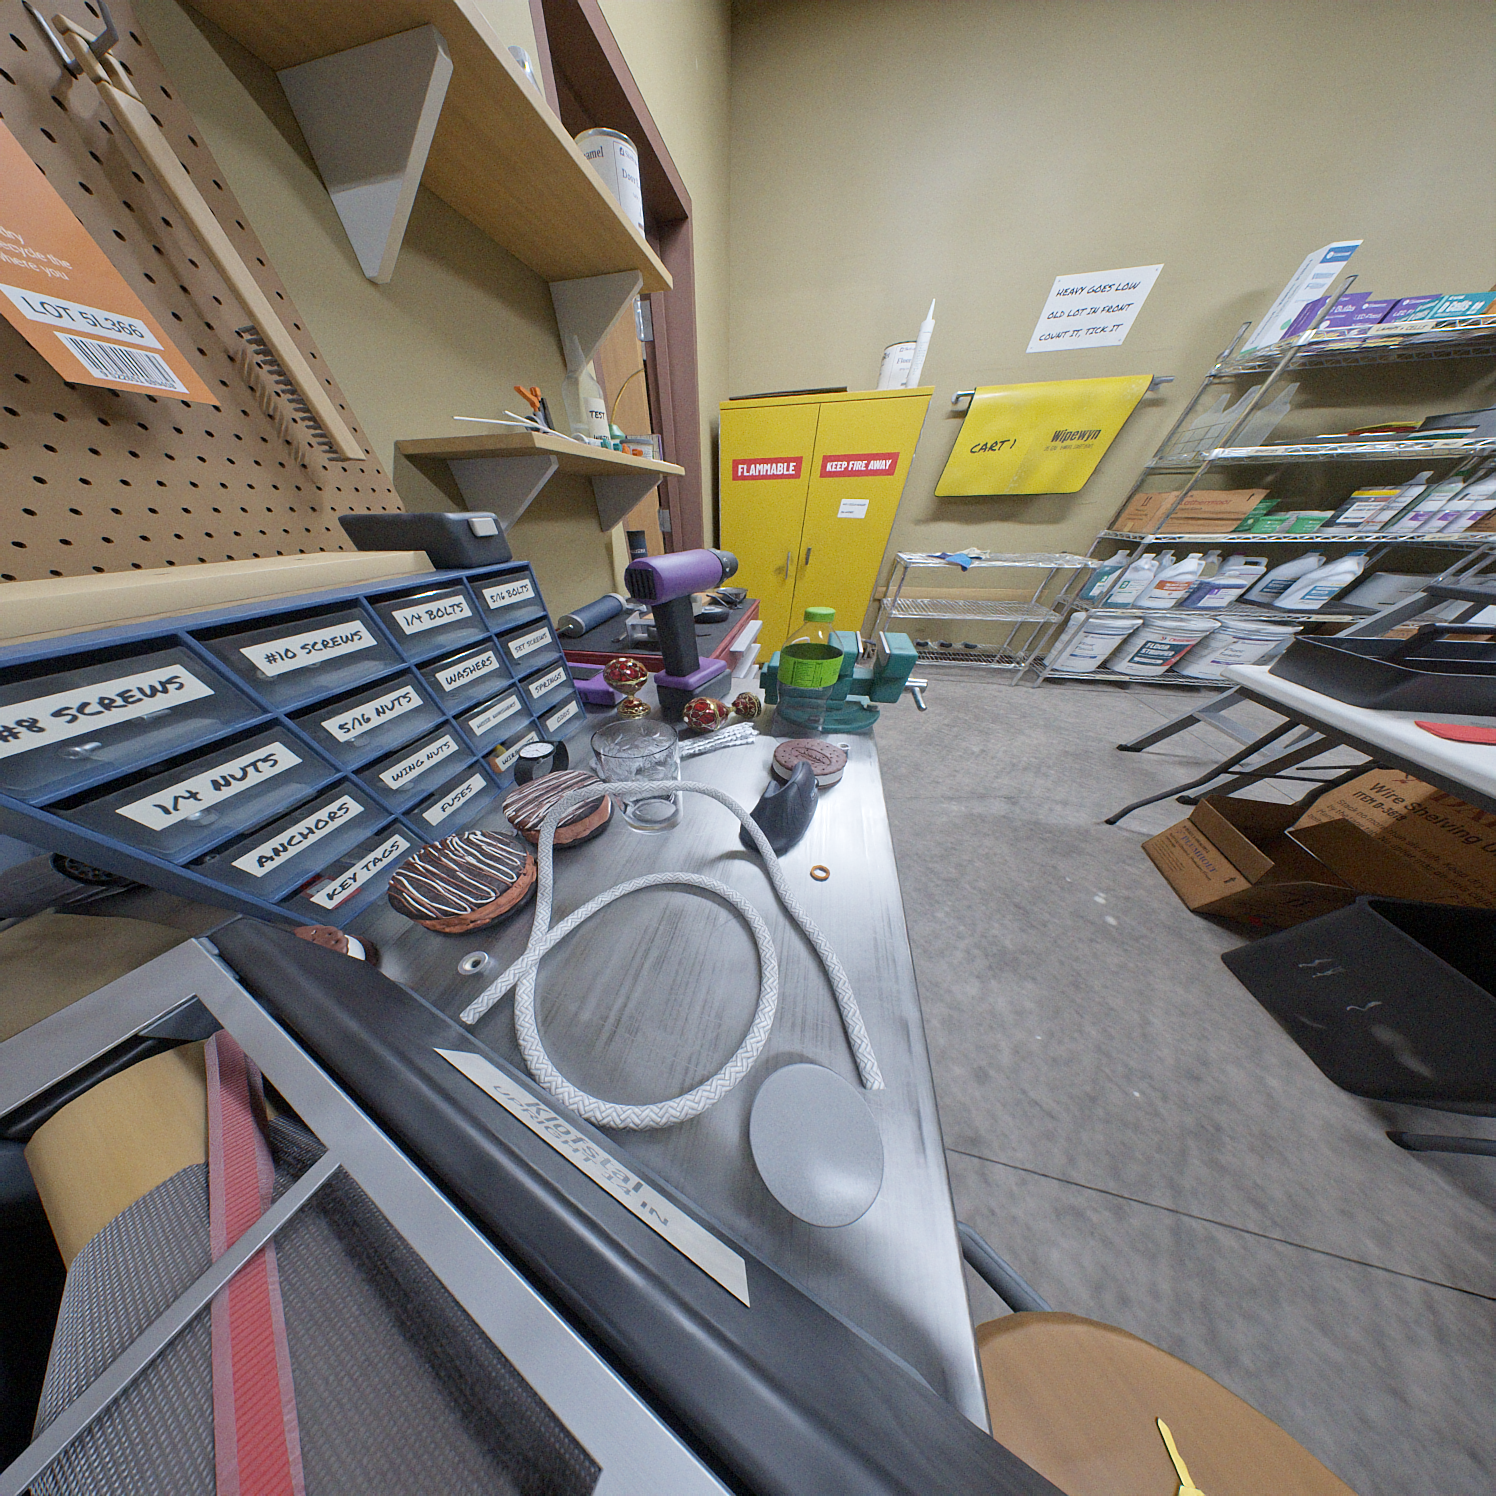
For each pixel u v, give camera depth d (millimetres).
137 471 348
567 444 589
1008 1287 361
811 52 1305
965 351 1722
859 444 1722
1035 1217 634
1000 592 2403
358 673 273
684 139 1153
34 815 156
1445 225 1302
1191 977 947
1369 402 1601
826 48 1295
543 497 869
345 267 476
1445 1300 563
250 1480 68
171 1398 76
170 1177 105
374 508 533
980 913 1104
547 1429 79
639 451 815
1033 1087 775
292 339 427
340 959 191
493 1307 82
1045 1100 758
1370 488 1700
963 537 2242
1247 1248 605
